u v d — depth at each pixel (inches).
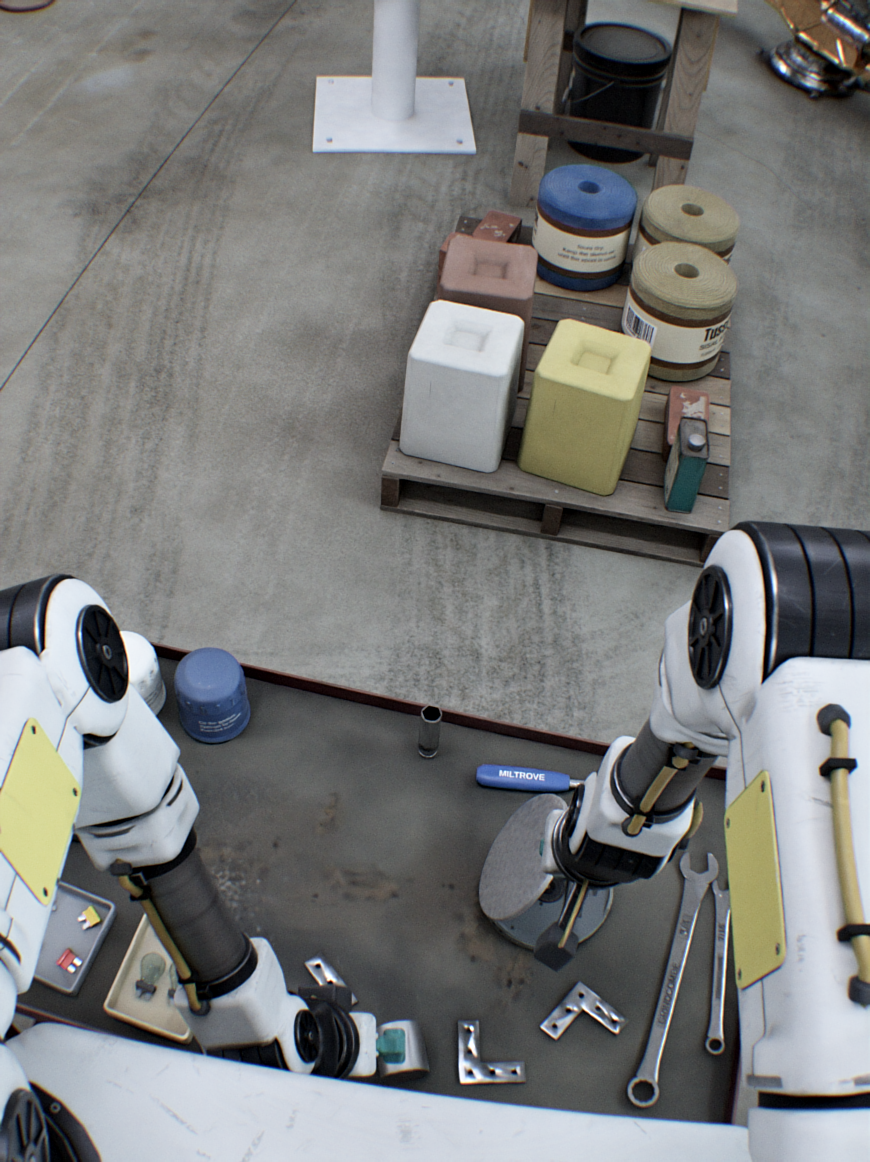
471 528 98.68
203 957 26.52
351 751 47.49
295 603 92.75
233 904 42.95
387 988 41.20
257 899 43.15
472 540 97.84
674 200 107.77
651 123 136.09
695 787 27.06
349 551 96.41
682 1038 40.34
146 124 139.56
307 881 43.75
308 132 139.04
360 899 43.40
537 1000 41.16
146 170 132.35
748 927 16.27
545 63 119.29
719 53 162.25
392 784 46.63
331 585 94.08
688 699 20.99
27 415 104.93
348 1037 31.42
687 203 107.64
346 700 49.13
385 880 43.93
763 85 156.36
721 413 102.52
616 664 90.58
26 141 136.77
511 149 138.58
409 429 94.65
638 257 101.36
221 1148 18.60
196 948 26.39
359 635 91.11
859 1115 13.21
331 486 100.92
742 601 17.38
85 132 138.17
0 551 94.54
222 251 122.09
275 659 89.26
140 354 110.87
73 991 39.70
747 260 126.48
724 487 96.74
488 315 92.62
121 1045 19.67
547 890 43.47
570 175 109.30
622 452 92.09
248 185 130.67
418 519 99.01
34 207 126.97
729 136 145.05
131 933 41.90
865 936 14.27
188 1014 27.11
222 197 128.88
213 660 45.86
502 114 144.33
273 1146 18.69
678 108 119.93
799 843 15.34
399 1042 34.74
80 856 43.74
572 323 92.58
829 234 131.59
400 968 41.73
